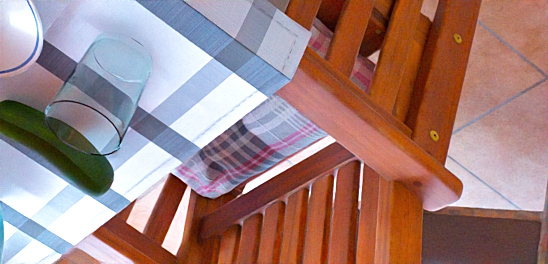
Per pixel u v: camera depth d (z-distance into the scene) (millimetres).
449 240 1729
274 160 1500
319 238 1330
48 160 1055
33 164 1152
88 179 1048
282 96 1160
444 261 1710
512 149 2047
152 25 916
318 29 1301
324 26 1317
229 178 1566
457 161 2123
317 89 1133
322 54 1307
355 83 1328
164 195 1663
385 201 1210
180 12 892
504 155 2067
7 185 1203
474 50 1874
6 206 1242
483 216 1766
